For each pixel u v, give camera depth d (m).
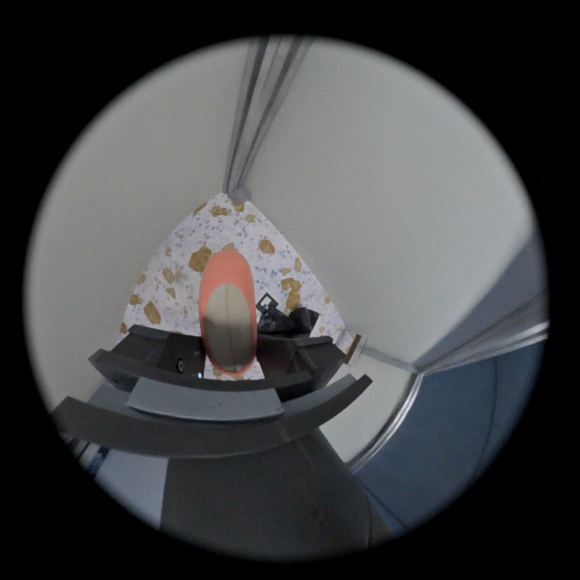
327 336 0.063
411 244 0.082
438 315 0.086
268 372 0.081
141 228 0.053
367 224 0.125
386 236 0.113
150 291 0.131
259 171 0.125
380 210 0.087
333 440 0.253
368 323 0.365
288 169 0.105
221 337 0.084
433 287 0.080
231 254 0.103
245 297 0.092
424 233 0.053
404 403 0.170
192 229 0.171
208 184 0.114
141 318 0.115
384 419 0.193
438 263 0.054
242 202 0.212
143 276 0.113
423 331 0.144
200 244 0.193
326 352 0.051
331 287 0.368
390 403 0.238
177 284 0.178
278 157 0.085
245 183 0.167
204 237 0.195
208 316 0.078
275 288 0.314
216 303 0.080
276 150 0.071
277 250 0.300
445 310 0.066
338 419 0.360
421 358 0.190
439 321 0.086
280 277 0.317
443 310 0.071
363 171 0.054
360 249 0.179
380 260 0.159
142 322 0.117
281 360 0.063
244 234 0.246
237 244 0.243
